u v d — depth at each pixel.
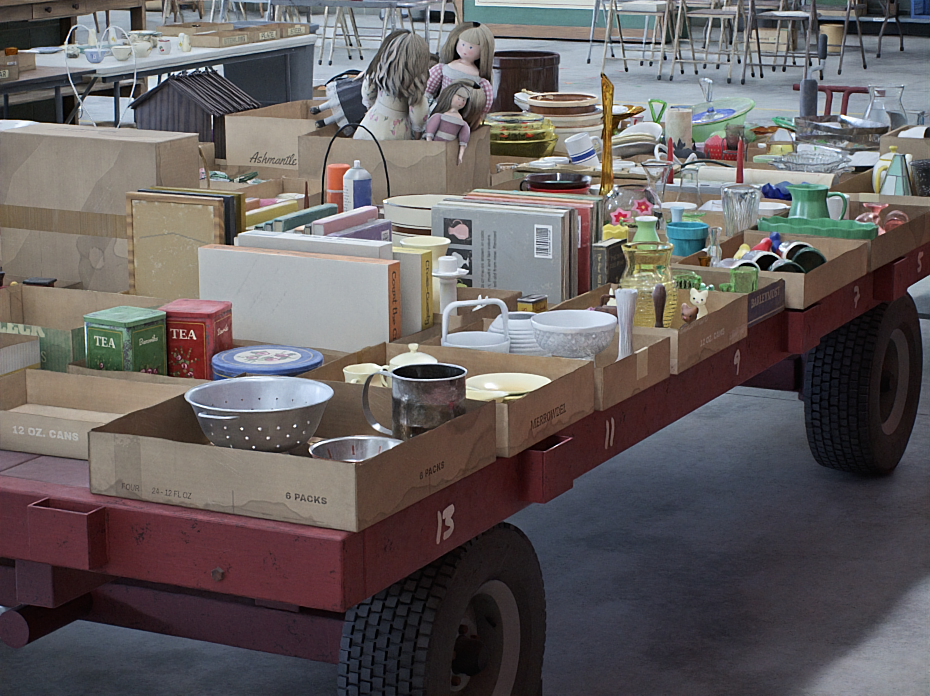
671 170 6.000
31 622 4.550
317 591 3.341
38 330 4.150
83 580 3.890
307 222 4.726
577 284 4.764
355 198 5.562
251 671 5.077
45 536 3.485
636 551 5.899
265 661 5.137
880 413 6.624
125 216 4.797
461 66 6.048
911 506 6.275
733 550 5.903
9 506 3.566
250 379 3.790
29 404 4.065
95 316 4.066
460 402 3.602
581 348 4.052
